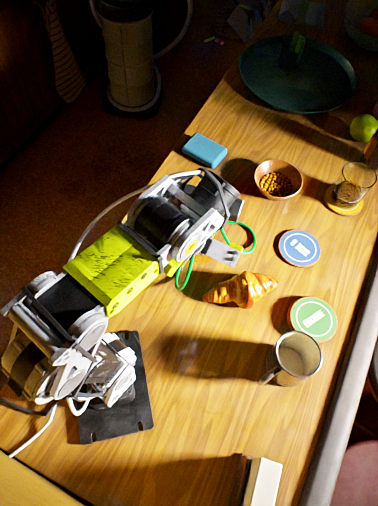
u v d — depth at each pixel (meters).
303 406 0.738
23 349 0.410
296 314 0.805
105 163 2.177
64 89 2.087
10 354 0.413
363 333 0.799
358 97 1.158
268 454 0.697
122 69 2.119
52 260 1.879
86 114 2.349
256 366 0.770
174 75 2.552
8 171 2.121
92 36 2.236
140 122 2.338
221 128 1.073
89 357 0.423
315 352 0.711
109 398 0.623
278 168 0.988
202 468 0.682
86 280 0.409
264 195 0.952
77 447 0.688
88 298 0.401
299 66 1.208
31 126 2.082
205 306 0.824
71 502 0.600
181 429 0.710
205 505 0.655
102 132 2.286
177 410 0.725
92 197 2.064
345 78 1.191
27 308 0.392
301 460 0.694
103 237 0.438
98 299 0.400
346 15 1.263
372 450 0.948
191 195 0.537
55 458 0.678
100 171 2.149
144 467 0.678
